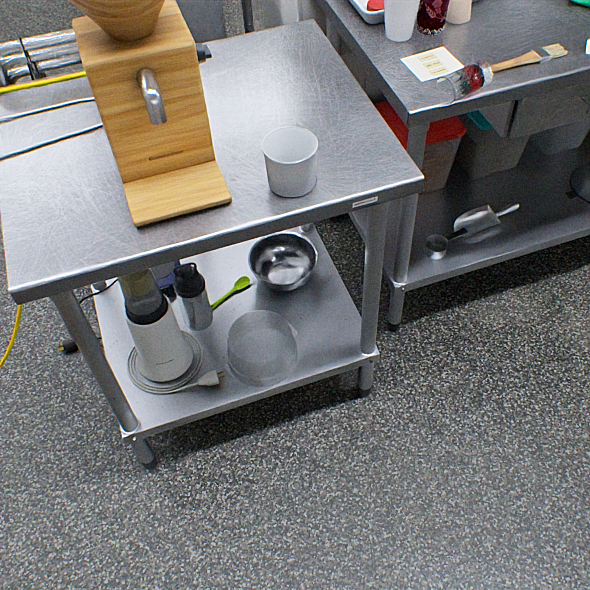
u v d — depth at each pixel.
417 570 1.663
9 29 3.282
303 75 1.468
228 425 1.923
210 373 1.717
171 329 1.634
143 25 1.051
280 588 1.646
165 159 1.230
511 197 2.112
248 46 1.545
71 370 2.053
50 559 1.704
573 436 1.873
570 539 1.699
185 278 1.690
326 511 1.761
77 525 1.756
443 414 1.926
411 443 1.873
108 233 1.188
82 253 1.160
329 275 1.955
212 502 1.785
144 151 1.201
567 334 2.085
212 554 1.701
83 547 1.721
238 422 1.928
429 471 1.821
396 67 1.468
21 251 1.167
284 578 1.660
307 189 1.226
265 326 1.848
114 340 1.833
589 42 1.493
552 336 2.082
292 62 1.500
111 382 1.480
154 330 1.590
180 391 1.728
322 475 1.823
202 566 1.683
